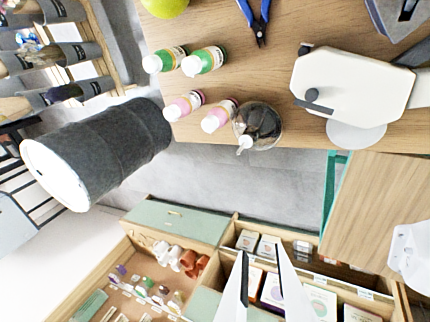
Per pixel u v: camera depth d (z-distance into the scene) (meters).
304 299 0.097
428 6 0.171
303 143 0.386
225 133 0.448
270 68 0.345
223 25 0.342
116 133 1.251
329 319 1.086
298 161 1.300
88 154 1.101
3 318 1.775
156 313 1.572
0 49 2.008
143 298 1.679
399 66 0.268
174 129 0.504
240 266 0.129
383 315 1.116
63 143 1.061
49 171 1.180
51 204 3.011
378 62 0.264
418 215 0.477
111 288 1.806
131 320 1.564
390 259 0.555
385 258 0.571
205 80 0.405
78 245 2.317
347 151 1.146
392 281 1.139
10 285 2.039
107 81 1.379
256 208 1.661
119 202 2.621
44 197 2.931
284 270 0.114
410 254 0.486
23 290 1.964
